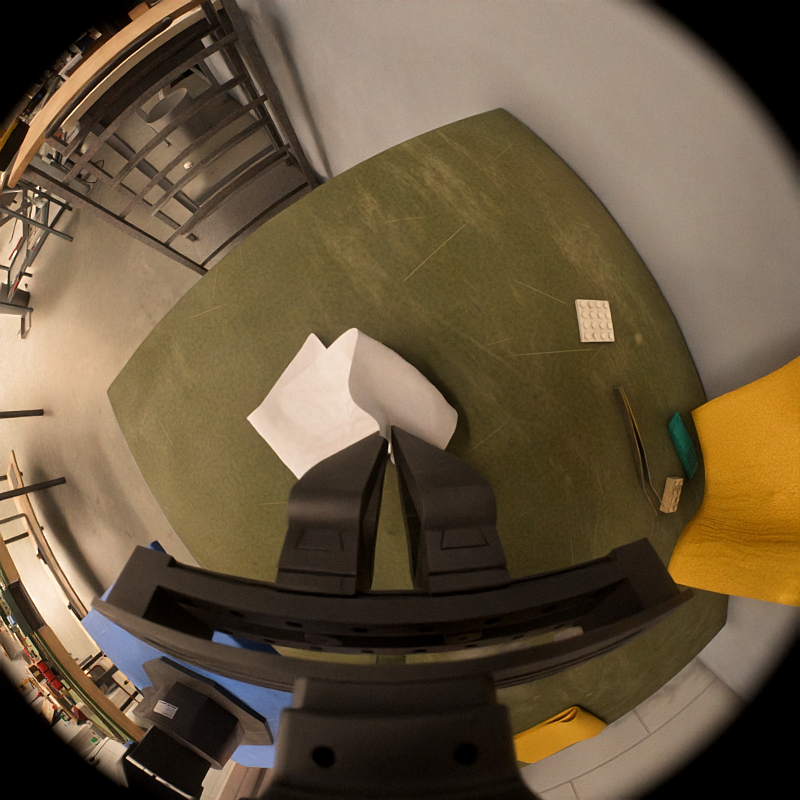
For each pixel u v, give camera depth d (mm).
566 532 183
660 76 51
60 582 842
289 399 172
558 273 180
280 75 449
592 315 175
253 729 185
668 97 59
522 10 71
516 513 185
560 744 179
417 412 154
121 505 1170
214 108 1106
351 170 185
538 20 73
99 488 1180
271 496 192
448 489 71
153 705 139
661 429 177
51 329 1195
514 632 60
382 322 186
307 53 296
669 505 168
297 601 51
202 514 196
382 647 59
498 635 60
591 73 87
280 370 190
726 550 72
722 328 130
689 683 214
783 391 64
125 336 1146
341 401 161
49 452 1215
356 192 185
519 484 184
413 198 184
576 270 179
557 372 182
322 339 188
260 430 175
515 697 187
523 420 183
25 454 1251
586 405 181
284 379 189
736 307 108
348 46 228
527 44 100
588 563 57
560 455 182
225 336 192
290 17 208
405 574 189
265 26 262
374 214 185
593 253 178
